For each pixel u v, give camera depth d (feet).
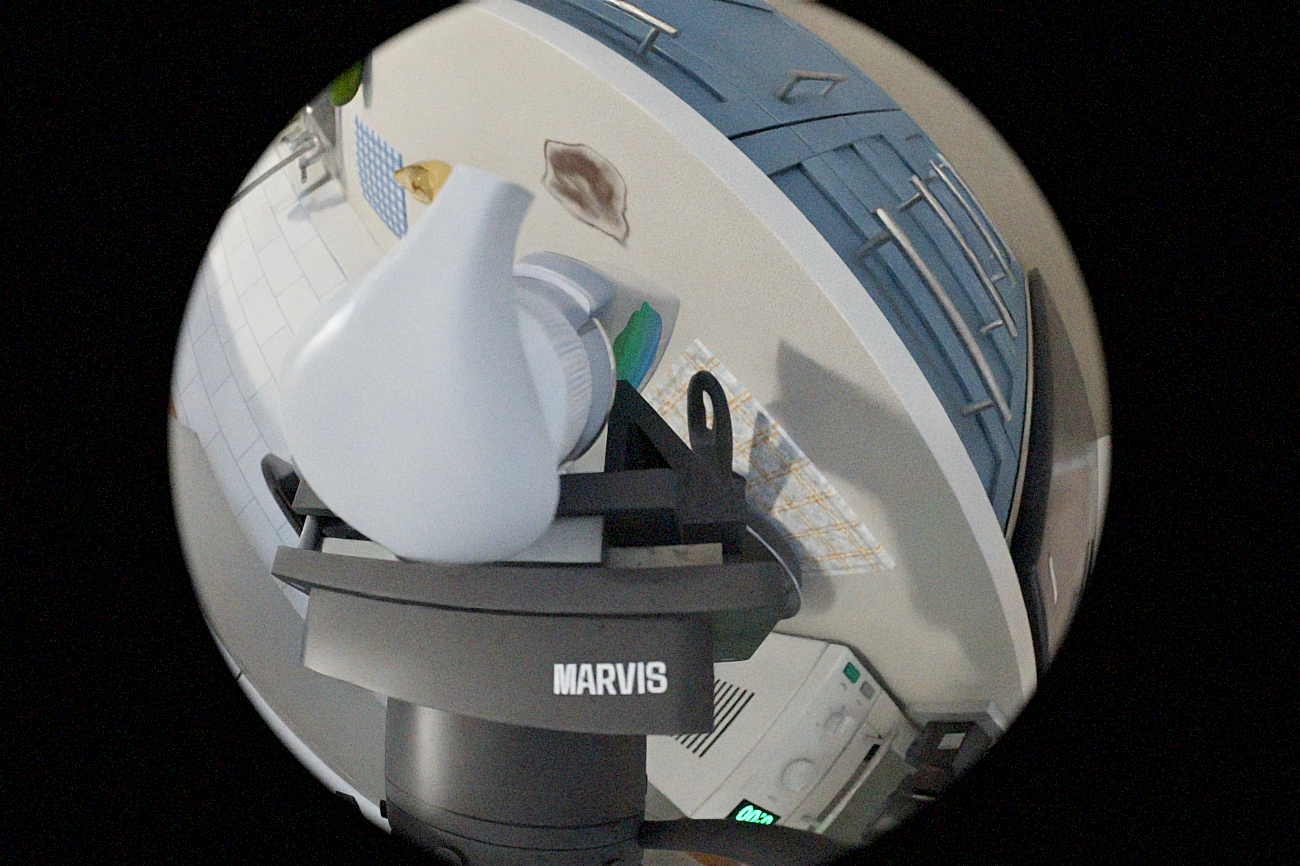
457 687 0.193
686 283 0.942
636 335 0.407
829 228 0.994
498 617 0.215
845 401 0.848
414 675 0.198
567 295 0.250
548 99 0.788
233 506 1.688
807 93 1.227
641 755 0.235
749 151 0.914
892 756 1.446
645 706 0.181
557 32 0.678
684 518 0.311
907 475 0.840
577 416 0.222
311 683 1.298
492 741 0.185
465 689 0.193
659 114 0.692
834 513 1.077
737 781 1.180
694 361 1.081
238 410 1.806
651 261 0.966
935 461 0.762
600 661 0.197
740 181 0.717
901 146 1.502
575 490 0.241
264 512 1.780
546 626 0.210
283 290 2.046
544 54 0.687
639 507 0.230
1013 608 0.831
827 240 0.973
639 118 0.703
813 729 1.293
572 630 0.208
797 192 0.984
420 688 0.193
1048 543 0.964
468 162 1.144
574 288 0.251
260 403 1.884
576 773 0.190
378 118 1.289
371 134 1.416
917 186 1.073
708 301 0.934
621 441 0.361
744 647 0.297
